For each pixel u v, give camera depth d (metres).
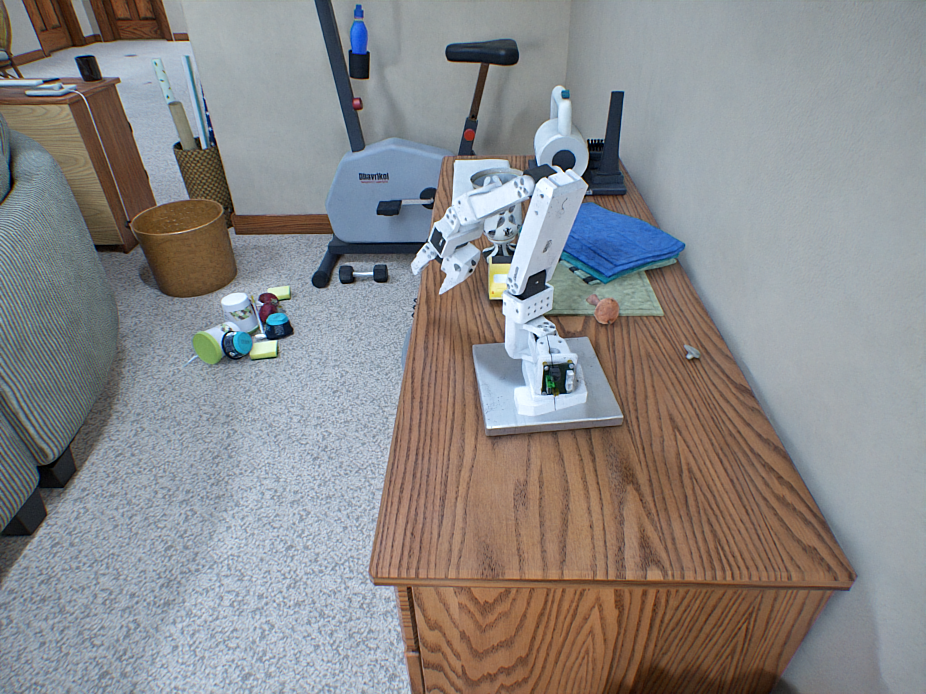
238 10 2.359
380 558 0.527
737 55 0.789
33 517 1.485
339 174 2.371
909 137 0.469
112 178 2.665
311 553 1.434
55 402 1.517
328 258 2.582
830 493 0.577
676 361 0.754
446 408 0.690
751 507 0.565
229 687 1.182
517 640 0.606
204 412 1.859
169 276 2.377
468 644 0.614
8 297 1.374
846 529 0.551
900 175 0.479
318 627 1.281
